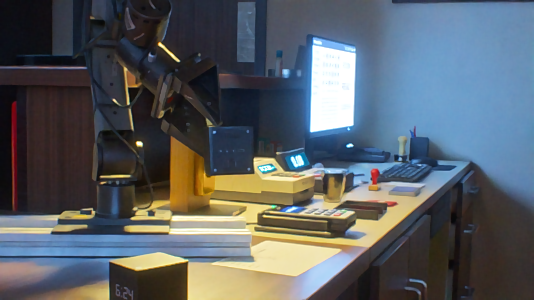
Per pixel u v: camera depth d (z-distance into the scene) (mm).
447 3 2993
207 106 1014
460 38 2986
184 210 1581
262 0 3269
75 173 1555
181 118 1090
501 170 2970
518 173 2947
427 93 3052
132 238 1212
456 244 2598
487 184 2995
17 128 1600
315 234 1413
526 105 2915
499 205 2984
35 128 1583
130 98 1978
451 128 3029
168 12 1019
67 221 1241
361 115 3160
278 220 1451
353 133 3180
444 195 2306
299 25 3227
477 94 2980
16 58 3456
